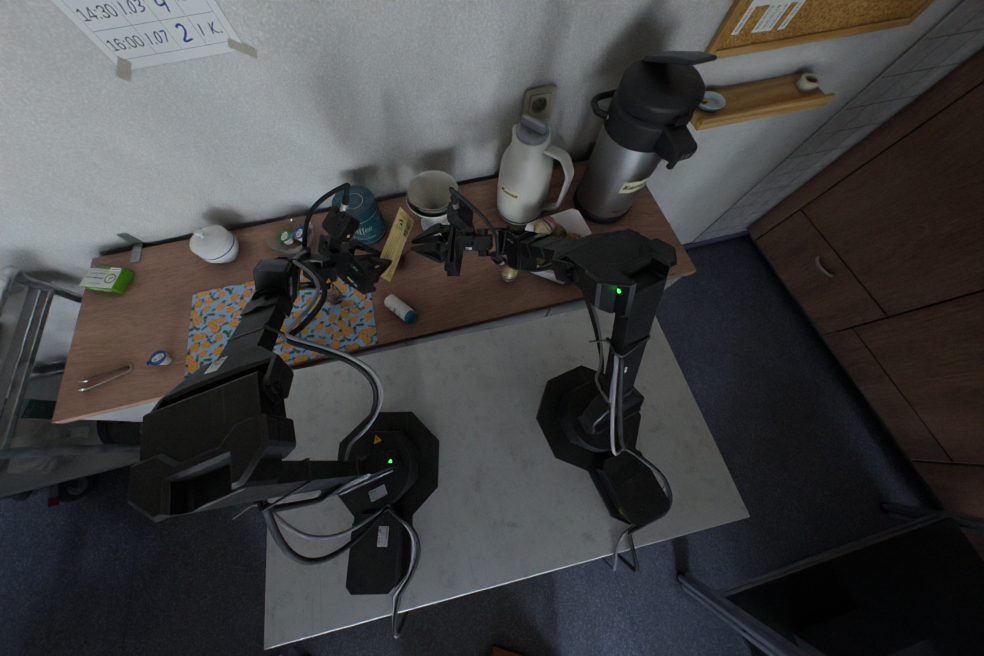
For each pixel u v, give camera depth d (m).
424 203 0.822
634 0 0.618
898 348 1.288
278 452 0.251
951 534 1.125
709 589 1.130
